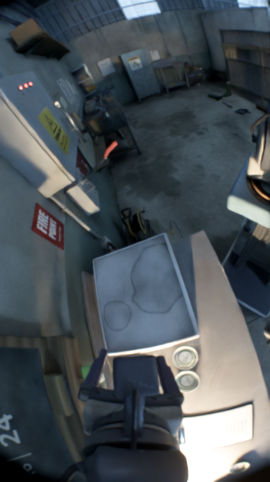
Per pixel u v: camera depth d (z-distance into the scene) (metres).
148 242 0.591
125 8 1.700
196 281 0.651
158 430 0.061
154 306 0.480
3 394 0.165
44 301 0.489
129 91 3.916
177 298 0.470
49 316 0.477
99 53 2.737
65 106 1.370
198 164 2.126
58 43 1.021
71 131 0.880
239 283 1.130
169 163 2.308
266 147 0.194
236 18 1.207
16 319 0.349
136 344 0.438
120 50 2.788
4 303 0.336
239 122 2.328
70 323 0.556
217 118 2.553
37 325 0.409
